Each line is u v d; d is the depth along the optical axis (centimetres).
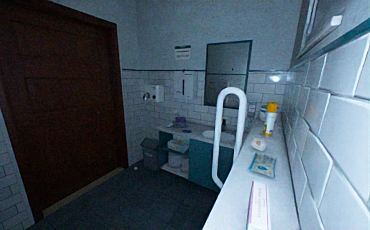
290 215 37.2
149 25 211.0
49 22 146.5
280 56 144.5
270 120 83.7
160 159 198.7
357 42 22.6
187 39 187.6
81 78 178.7
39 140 153.1
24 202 141.7
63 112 167.3
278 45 143.5
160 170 239.7
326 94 32.0
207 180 165.8
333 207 21.5
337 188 21.3
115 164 237.6
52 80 155.6
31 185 143.3
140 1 210.0
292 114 72.7
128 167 245.4
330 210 22.2
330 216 21.9
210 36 173.0
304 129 45.6
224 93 74.2
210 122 193.7
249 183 48.1
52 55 152.7
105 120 213.3
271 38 145.0
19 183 136.8
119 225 150.7
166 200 182.3
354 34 23.0
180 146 181.9
